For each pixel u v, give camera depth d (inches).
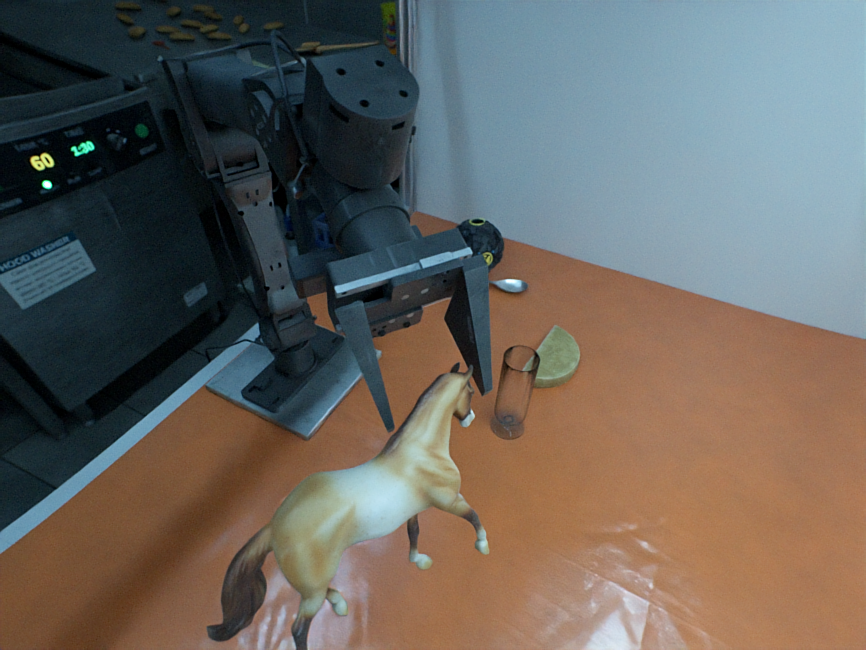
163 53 64.69
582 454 30.10
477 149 42.03
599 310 39.15
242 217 25.41
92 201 55.92
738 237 36.61
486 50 36.98
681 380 34.27
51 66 62.09
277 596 24.42
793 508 28.08
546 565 25.58
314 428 30.59
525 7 34.20
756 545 26.59
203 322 81.48
